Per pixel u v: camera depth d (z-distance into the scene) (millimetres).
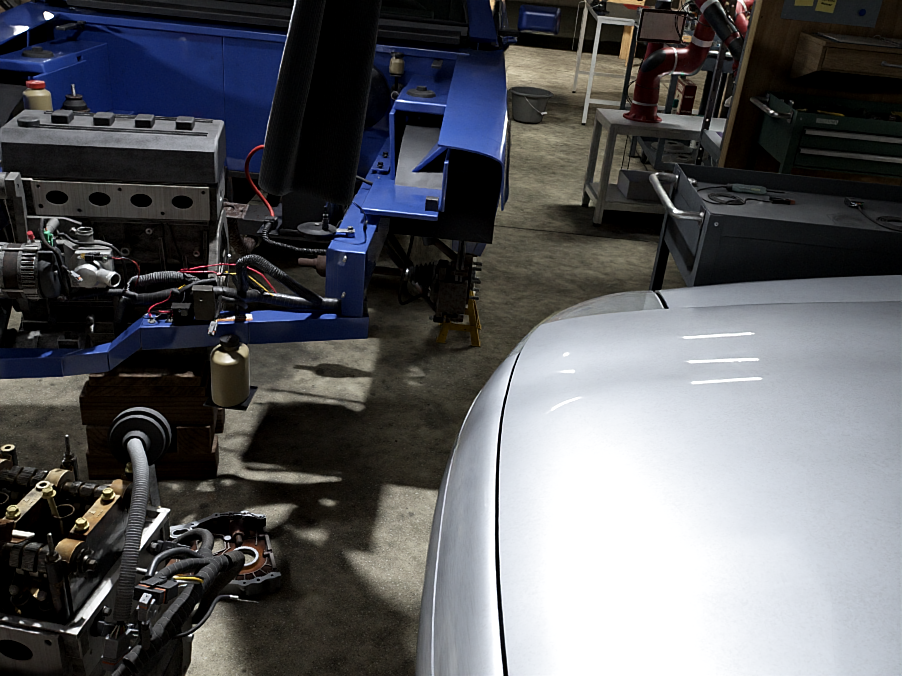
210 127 2150
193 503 2309
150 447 1274
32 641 1067
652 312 1838
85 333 2152
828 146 3404
